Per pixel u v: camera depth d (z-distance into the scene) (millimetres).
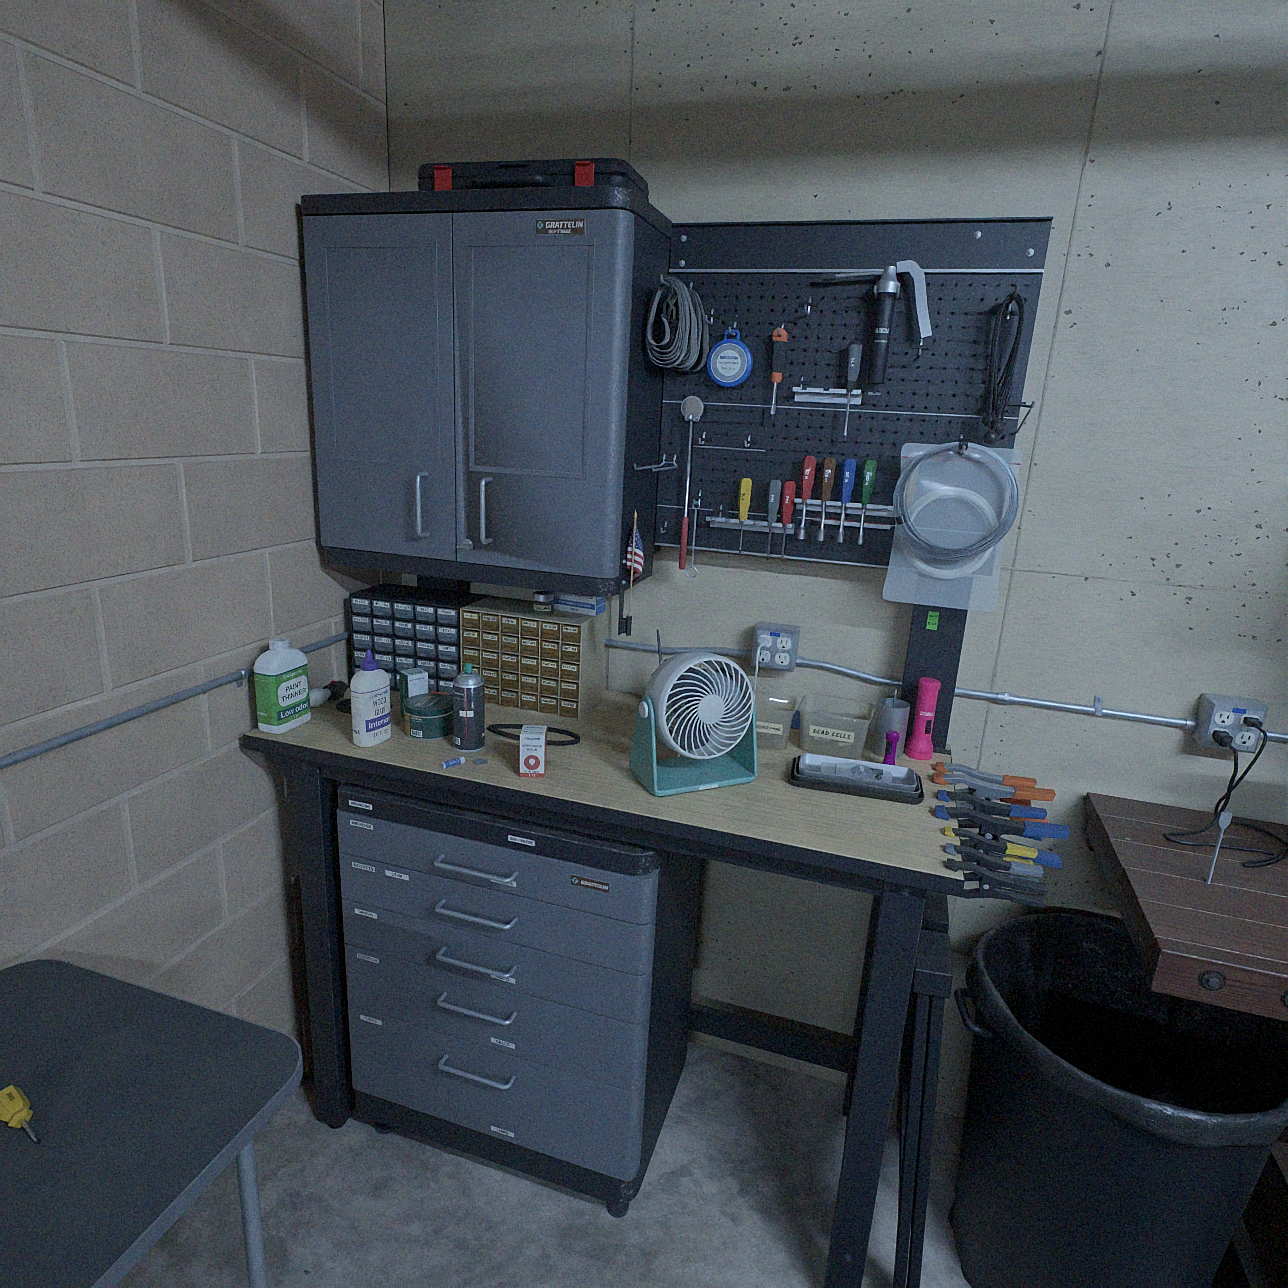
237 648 1746
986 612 1828
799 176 1731
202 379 1567
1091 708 1792
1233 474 1620
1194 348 1589
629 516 1747
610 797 1546
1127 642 1753
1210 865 1543
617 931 1606
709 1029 2217
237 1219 1795
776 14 1671
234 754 1772
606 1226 1821
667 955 1785
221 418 1622
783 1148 2039
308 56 1715
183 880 1683
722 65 1725
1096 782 1843
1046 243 1556
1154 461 1656
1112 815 1726
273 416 1752
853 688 1964
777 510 1805
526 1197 1879
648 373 1743
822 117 1691
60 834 1410
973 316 1623
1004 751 1890
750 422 1809
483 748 1735
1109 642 1764
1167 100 1510
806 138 1709
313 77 1735
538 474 1681
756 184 1760
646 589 2068
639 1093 1707
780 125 1718
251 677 1790
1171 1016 1778
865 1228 1595
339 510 1856
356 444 1800
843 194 1713
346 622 2080
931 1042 1466
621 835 1557
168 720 1595
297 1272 1693
